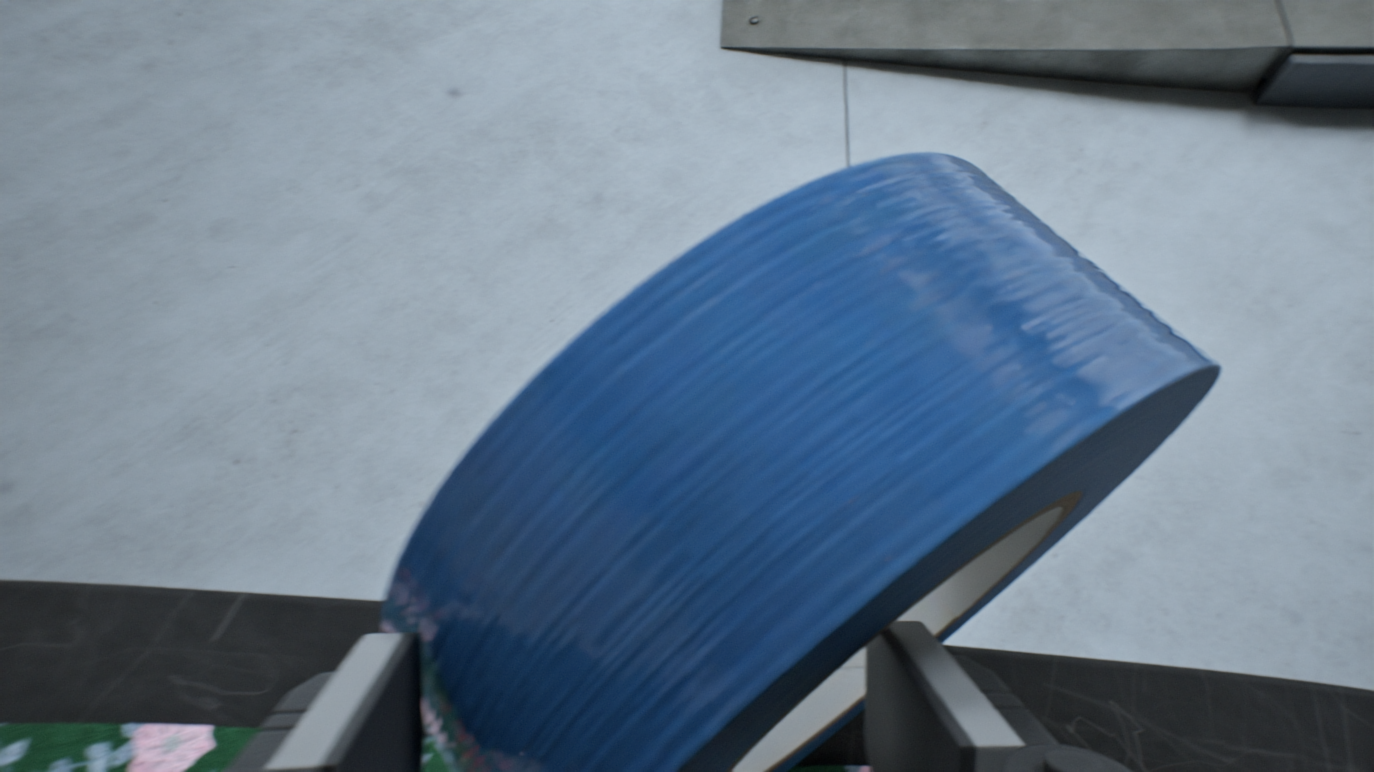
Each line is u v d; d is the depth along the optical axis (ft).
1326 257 4.564
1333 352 4.300
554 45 4.865
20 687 0.706
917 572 0.340
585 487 0.370
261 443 3.685
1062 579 3.677
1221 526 3.842
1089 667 0.773
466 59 4.766
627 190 4.446
